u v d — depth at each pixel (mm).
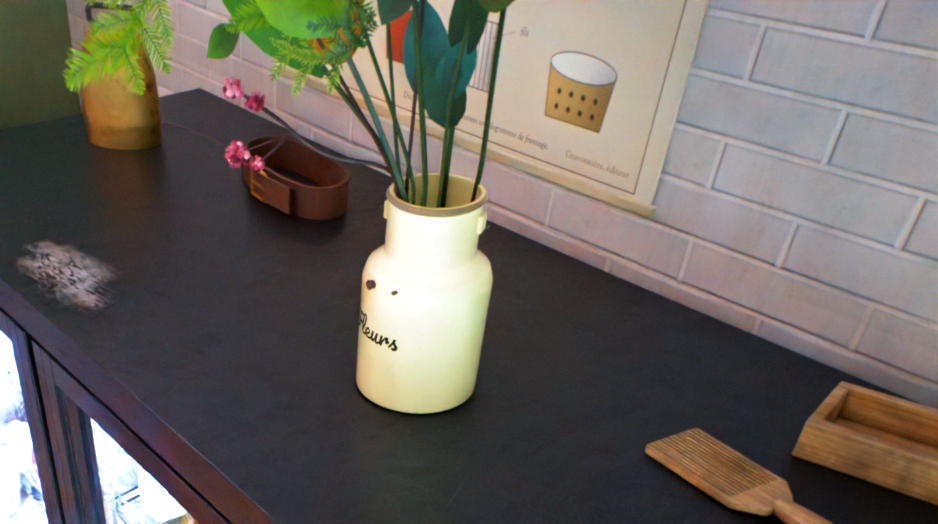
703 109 1299
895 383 1234
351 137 1875
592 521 980
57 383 1383
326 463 1061
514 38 1485
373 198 1618
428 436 1097
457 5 953
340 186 1533
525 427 1108
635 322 1285
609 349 1235
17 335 1449
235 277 1408
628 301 1329
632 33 1332
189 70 2249
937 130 1104
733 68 1251
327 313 1322
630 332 1266
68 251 1479
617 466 1049
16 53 2606
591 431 1100
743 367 1196
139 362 1230
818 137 1200
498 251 1457
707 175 1326
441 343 1068
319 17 867
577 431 1100
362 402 1153
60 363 1354
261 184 1617
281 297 1359
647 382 1175
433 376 1095
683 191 1361
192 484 1127
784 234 1273
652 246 1430
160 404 1156
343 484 1032
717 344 1238
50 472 1589
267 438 1099
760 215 1289
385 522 983
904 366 1219
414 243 1024
